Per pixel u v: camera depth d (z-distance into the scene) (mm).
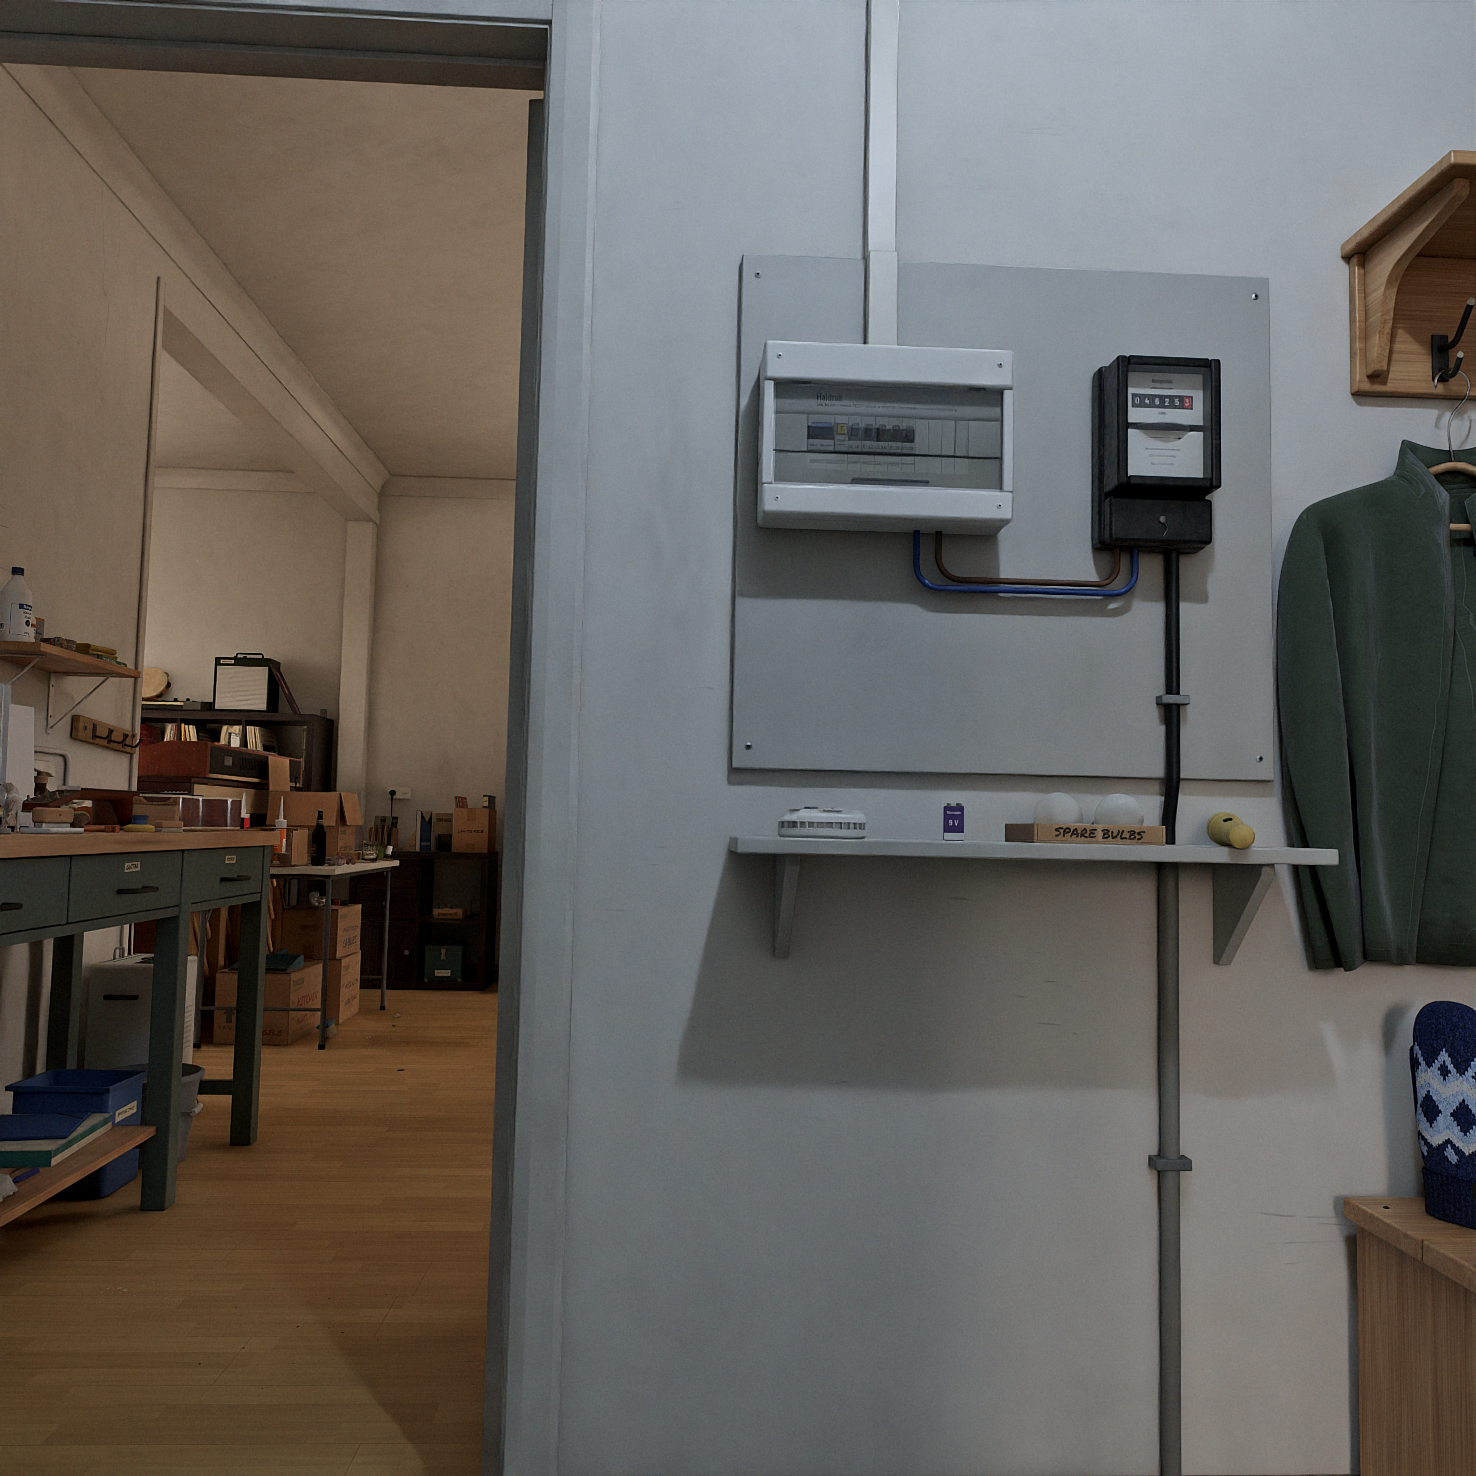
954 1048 1630
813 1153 1610
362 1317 2303
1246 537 1683
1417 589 1632
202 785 5148
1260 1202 1637
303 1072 4508
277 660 7253
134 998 3645
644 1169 1597
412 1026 5563
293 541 7308
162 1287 2429
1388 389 1707
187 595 7252
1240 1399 1617
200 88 3451
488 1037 5321
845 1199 1608
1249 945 1661
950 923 1641
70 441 3616
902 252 1704
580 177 1669
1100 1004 1644
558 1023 1587
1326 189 1744
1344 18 1764
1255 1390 1619
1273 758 1663
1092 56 1739
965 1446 1594
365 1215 2896
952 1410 1596
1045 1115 1630
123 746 3955
